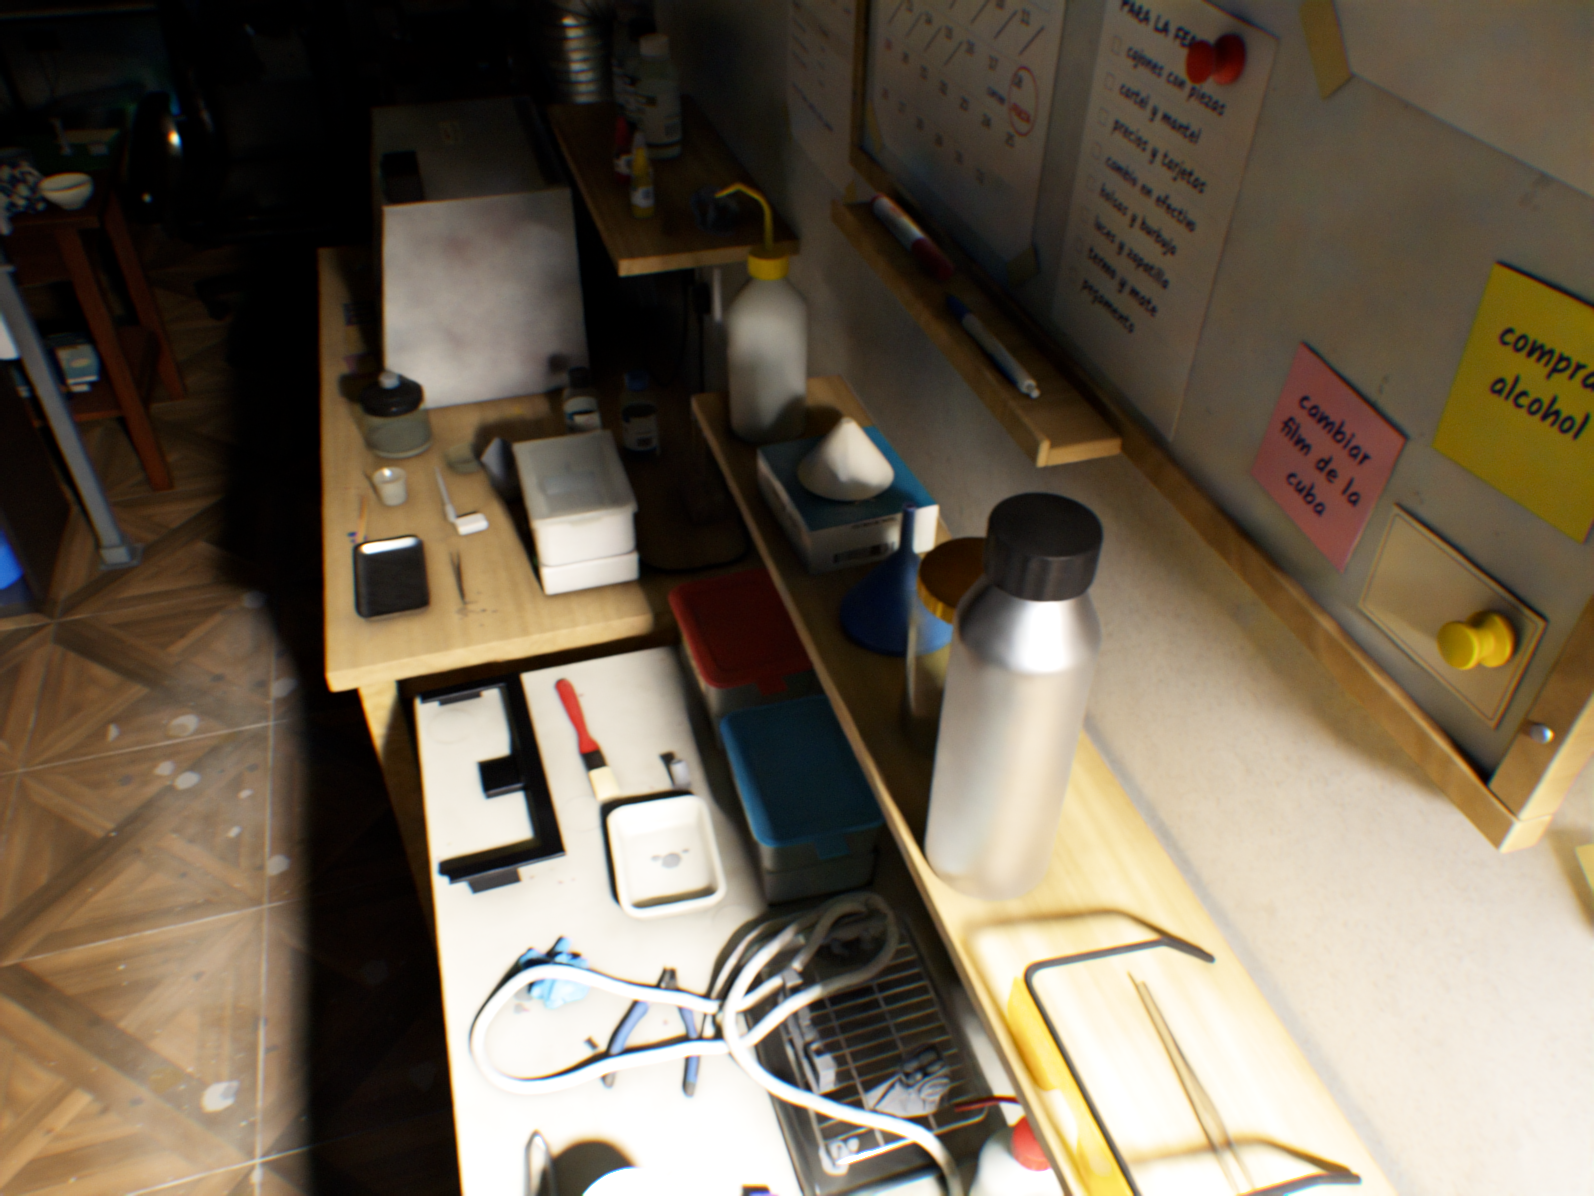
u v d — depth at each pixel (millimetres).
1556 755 454
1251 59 554
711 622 1383
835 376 1230
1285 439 578
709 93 1587
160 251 4317
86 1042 1973
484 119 2027
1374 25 481
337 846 2283
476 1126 1042
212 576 2901
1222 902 731
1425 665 517
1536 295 432
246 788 2391
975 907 735
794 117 1254
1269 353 580
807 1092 1012
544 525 1511
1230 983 696
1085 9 680
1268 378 584
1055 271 765
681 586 1431
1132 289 682
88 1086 1916
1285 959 679
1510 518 462
